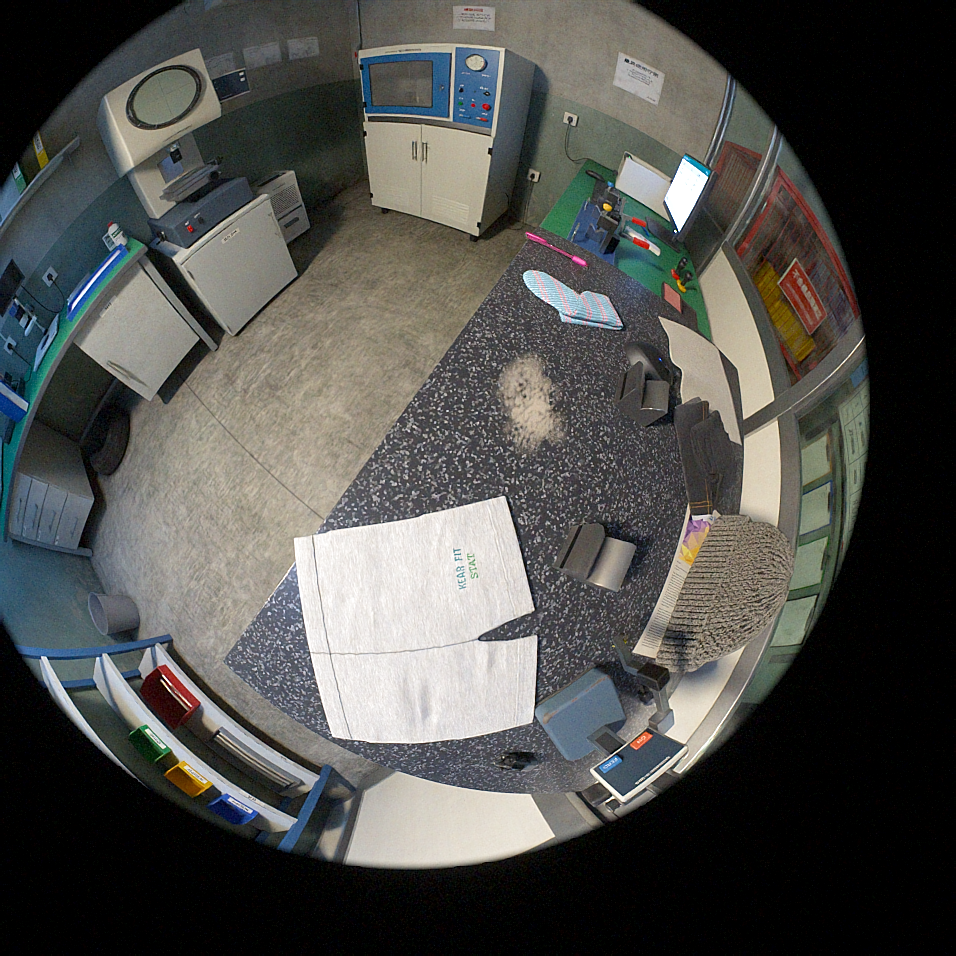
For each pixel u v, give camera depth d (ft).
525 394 1.059
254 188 4.242
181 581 2.897
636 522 0.820
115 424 3.576
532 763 0.362
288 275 5.003
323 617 0.728
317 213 6.585
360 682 0.625
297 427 3.964
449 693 0.601
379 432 3.916
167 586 2.820
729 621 0.294
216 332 4.834
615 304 1.288
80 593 1.775
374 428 3.941
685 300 1.750
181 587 2.854
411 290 5.044
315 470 3.701
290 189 4.804
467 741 0.495
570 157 3.990
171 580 2.877
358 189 7.189
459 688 0.609
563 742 0.367
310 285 5.213
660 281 1.829
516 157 4.526
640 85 1.366
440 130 3.588
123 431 3.709
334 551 0.825
